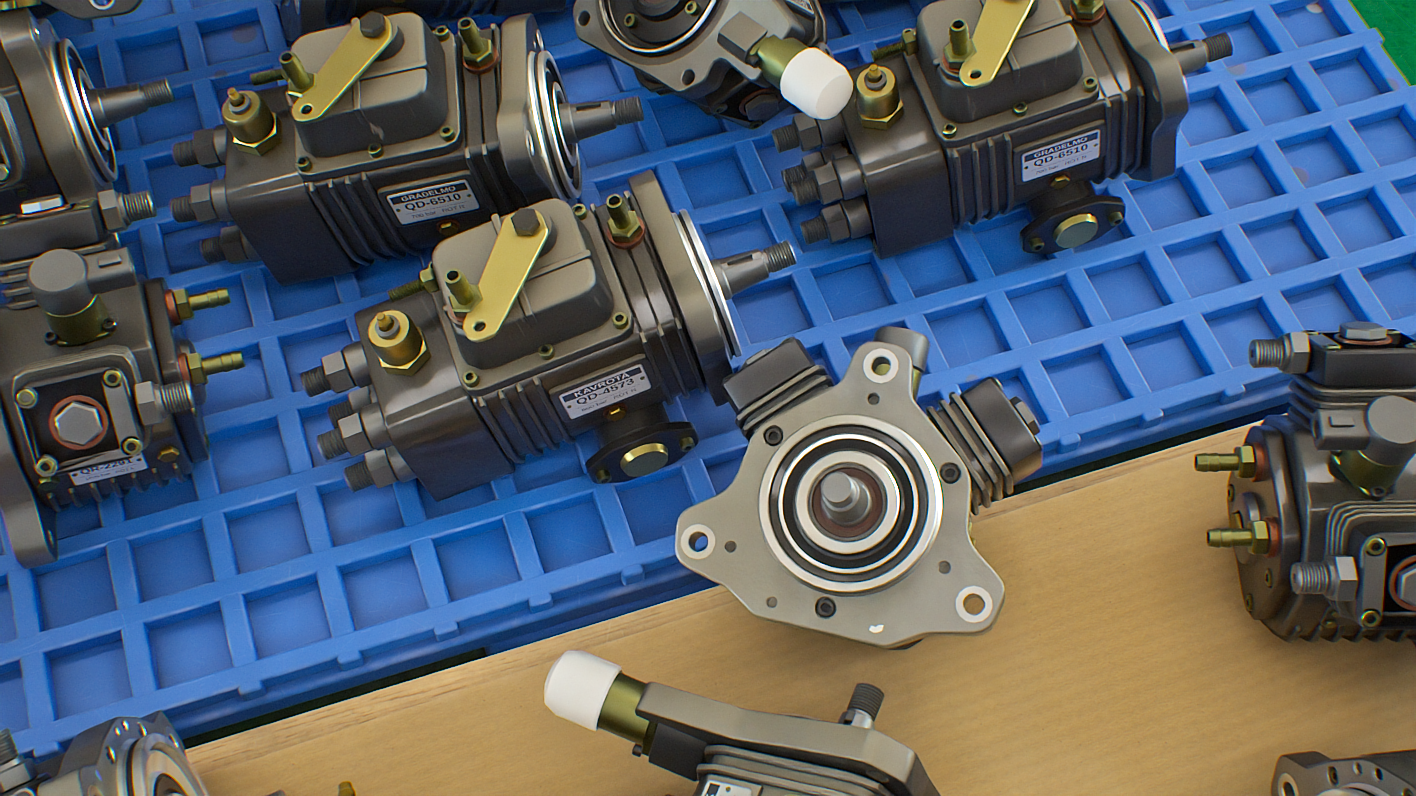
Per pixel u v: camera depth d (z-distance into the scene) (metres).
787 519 0.791
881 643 0.777
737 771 0.749
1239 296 0.993
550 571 0.914
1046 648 0.873
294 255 0.956
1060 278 1.004
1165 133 0.941
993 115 0.924
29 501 0.857
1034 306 1.003
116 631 0.883
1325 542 0.802
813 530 0.783
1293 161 1.060
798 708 0.856
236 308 0.997
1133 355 0.987
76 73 0.964
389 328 0.838
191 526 0.918
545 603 0.894
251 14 1.103
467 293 0.807
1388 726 0.855
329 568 0.900
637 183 0.901
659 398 0.896
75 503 0.877
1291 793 0.814
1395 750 0.849
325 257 0.961
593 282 0.822
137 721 0.777
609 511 0.919
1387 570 0.783
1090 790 0.836
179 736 0.876
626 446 0.896
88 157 0.953
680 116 1.073
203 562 0.915
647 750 0.786
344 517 0.929
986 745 0.847
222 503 0.919
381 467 0.896
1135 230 1.017
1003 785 0.837
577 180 0.975
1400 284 1.013
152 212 0.875
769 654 0.871
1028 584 0.892
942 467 0.792
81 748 0.723
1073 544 0.904
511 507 0.919
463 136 0.907
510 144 0.878
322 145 0.898
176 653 0.888
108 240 0.867
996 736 0.850
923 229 0.978
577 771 0.838
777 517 0.793
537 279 0.827
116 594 0.892
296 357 0.980
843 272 1.014
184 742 0.987
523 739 0.846
